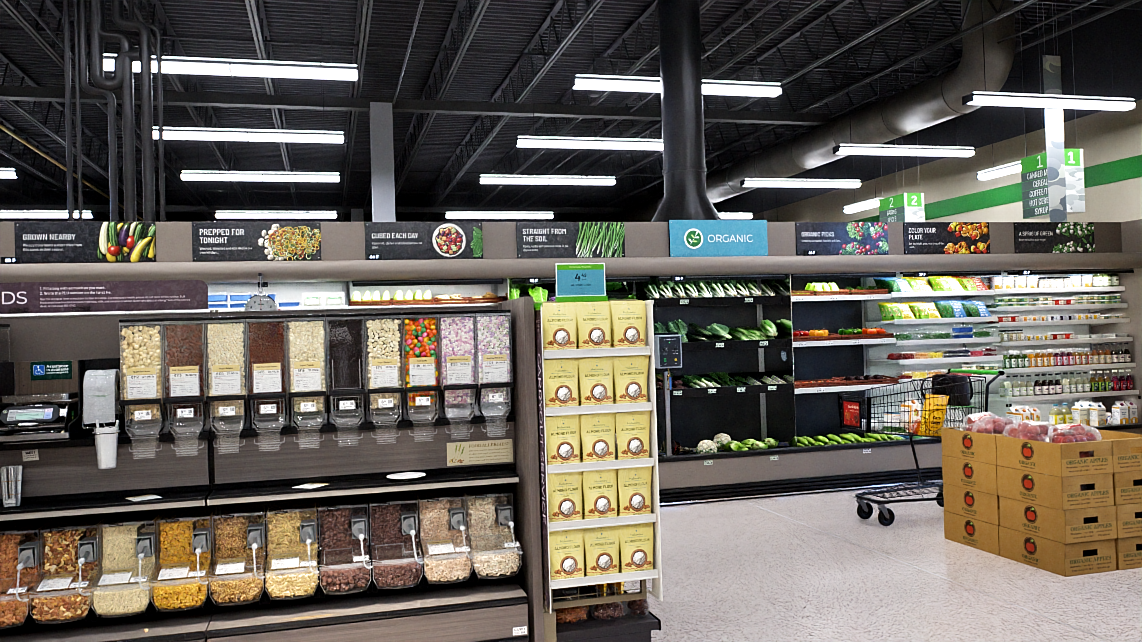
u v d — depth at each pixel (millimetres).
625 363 3844
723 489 7425
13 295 3763
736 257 7696
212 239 6851
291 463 3801
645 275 7511
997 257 8335
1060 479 4970
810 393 8572
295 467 3805
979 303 8655
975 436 5624
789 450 7586
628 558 3816
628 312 3862
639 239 7734
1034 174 12856
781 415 8102
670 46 9133
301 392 3670
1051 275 9309
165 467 3677
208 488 3719
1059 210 11853
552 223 7532
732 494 7439
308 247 7028
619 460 3801
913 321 8346
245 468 3755
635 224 7728
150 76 7514
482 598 3738
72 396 3596
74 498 3591
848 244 8237
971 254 8305
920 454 7936
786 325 7971
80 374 3612
